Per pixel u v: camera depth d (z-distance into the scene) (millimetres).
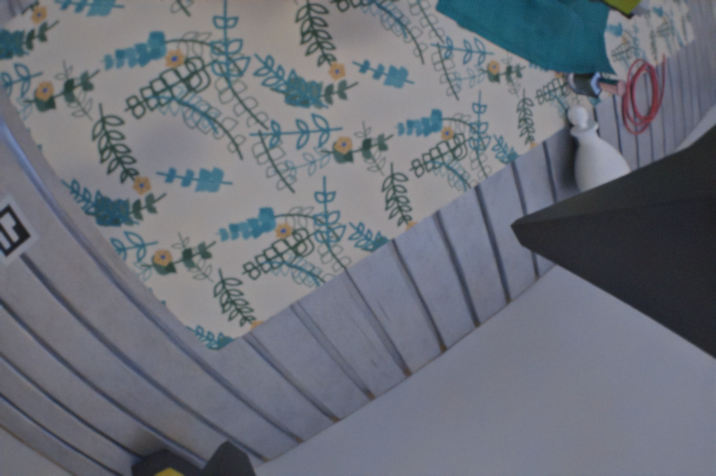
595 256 66
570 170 501
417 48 340
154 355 355
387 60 334
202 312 359
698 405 313
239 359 400
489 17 353
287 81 307
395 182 391
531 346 487
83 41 220
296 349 426
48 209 260
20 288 267
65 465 351
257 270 367
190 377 383
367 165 370
